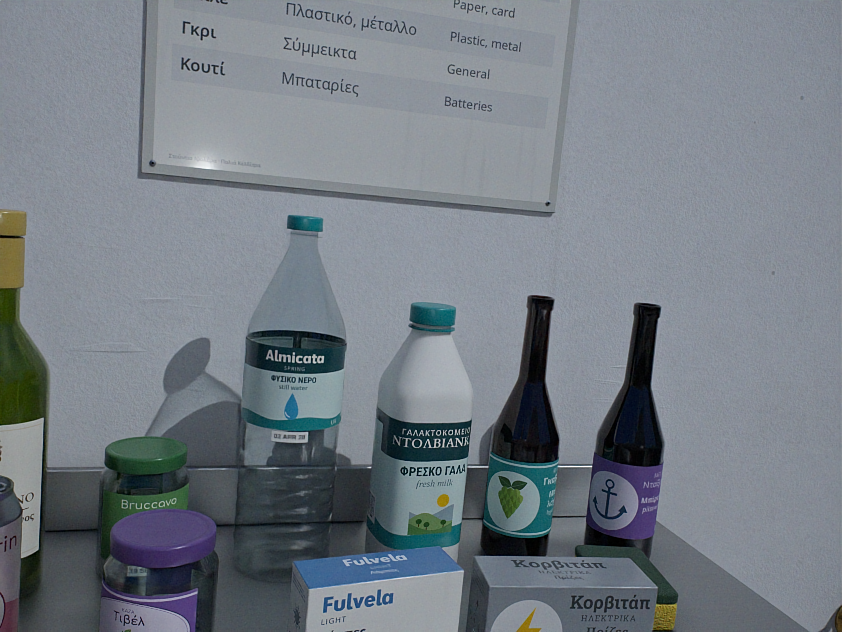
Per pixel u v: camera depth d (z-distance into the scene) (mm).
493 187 836
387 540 714
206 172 755
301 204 788
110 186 737
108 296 751
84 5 709
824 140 945
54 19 705
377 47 781
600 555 737
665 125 885
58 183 725
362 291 818
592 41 846
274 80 759
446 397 702
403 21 784
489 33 809
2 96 703
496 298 861
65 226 732
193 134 746
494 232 849
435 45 796
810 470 1016
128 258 751
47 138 717
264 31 750
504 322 868
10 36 698
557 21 827
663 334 926
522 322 874
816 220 960
